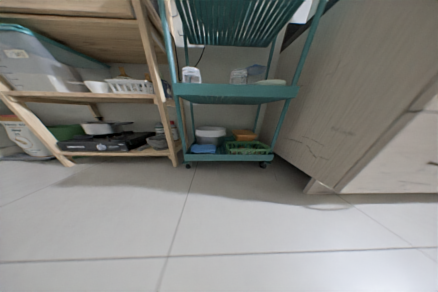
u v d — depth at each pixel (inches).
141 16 10.99
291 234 9.97
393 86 7.77
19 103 15.50
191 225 10.60
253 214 11.87
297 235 9.89
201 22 14.91
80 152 19.79
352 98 10.06
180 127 16.06
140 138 22.88
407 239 9.73
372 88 8.80
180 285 6.92
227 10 13.09
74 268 7.58
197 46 20.60
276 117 22.24
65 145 18.77
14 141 22.51
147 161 23.97
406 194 15.31
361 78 9.46
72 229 10.05
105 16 11.30
